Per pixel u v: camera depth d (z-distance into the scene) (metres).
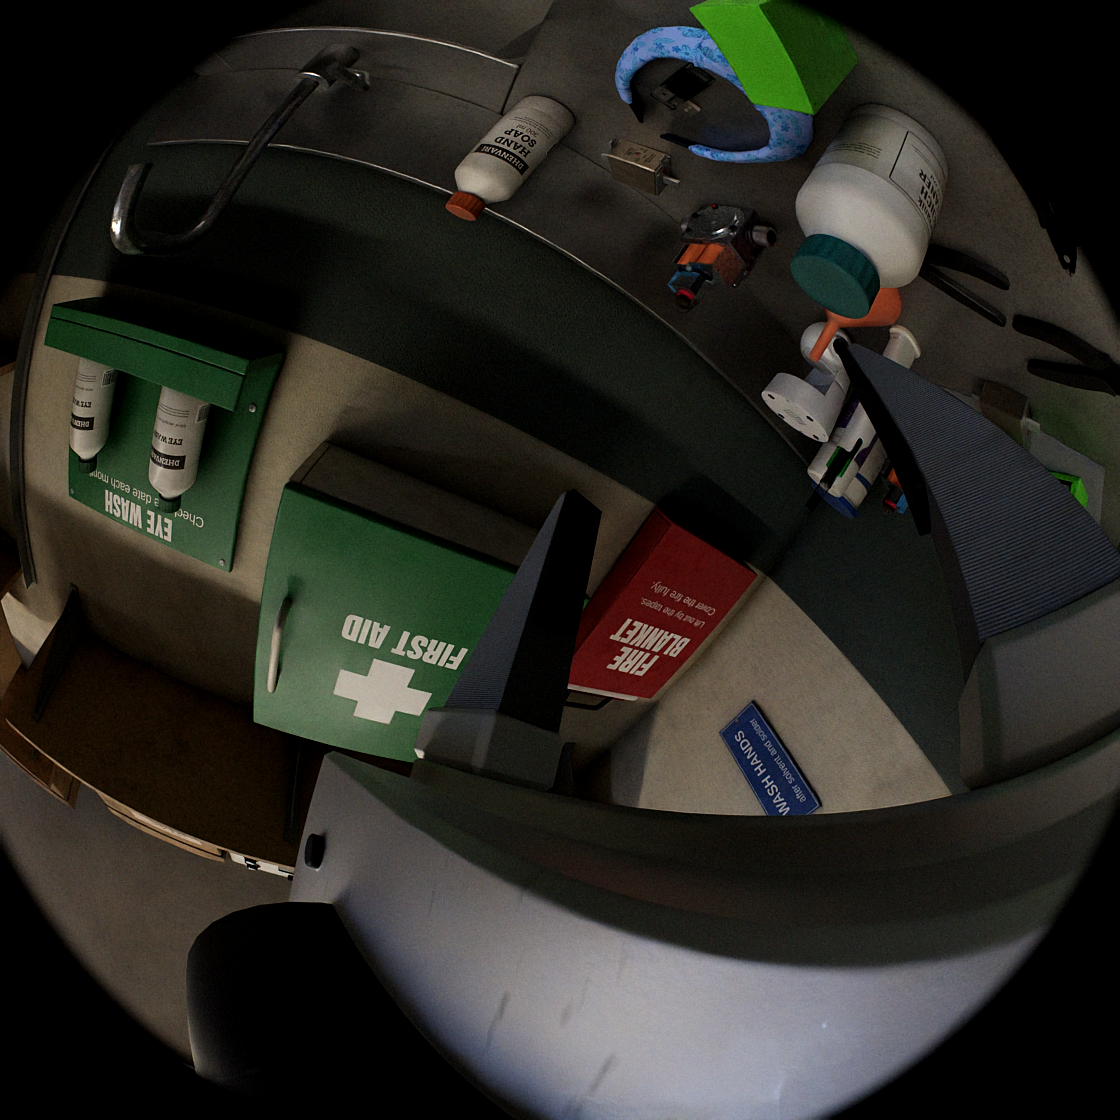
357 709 0.438
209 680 0.518
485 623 0.411
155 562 0.385
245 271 0.253
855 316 0.110
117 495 0.300
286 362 0.331
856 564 0.544
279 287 0.281
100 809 0.491
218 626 0.473
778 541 0.661
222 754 0.464
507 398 0.426
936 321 0.169
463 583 0.378
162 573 0.398
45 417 0.181
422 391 0.397
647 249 0.338
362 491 0.347
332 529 0.314
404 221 0.284
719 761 0.646
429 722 0.078
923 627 0.408
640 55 0.076
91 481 0.269
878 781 0.385
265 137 0.124
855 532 0.559
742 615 0.726
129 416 0.262
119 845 0.465
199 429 0.283
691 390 0.469
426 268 0.322
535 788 0.066
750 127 0.120
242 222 0.214
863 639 0.496
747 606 0.722
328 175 0.220
